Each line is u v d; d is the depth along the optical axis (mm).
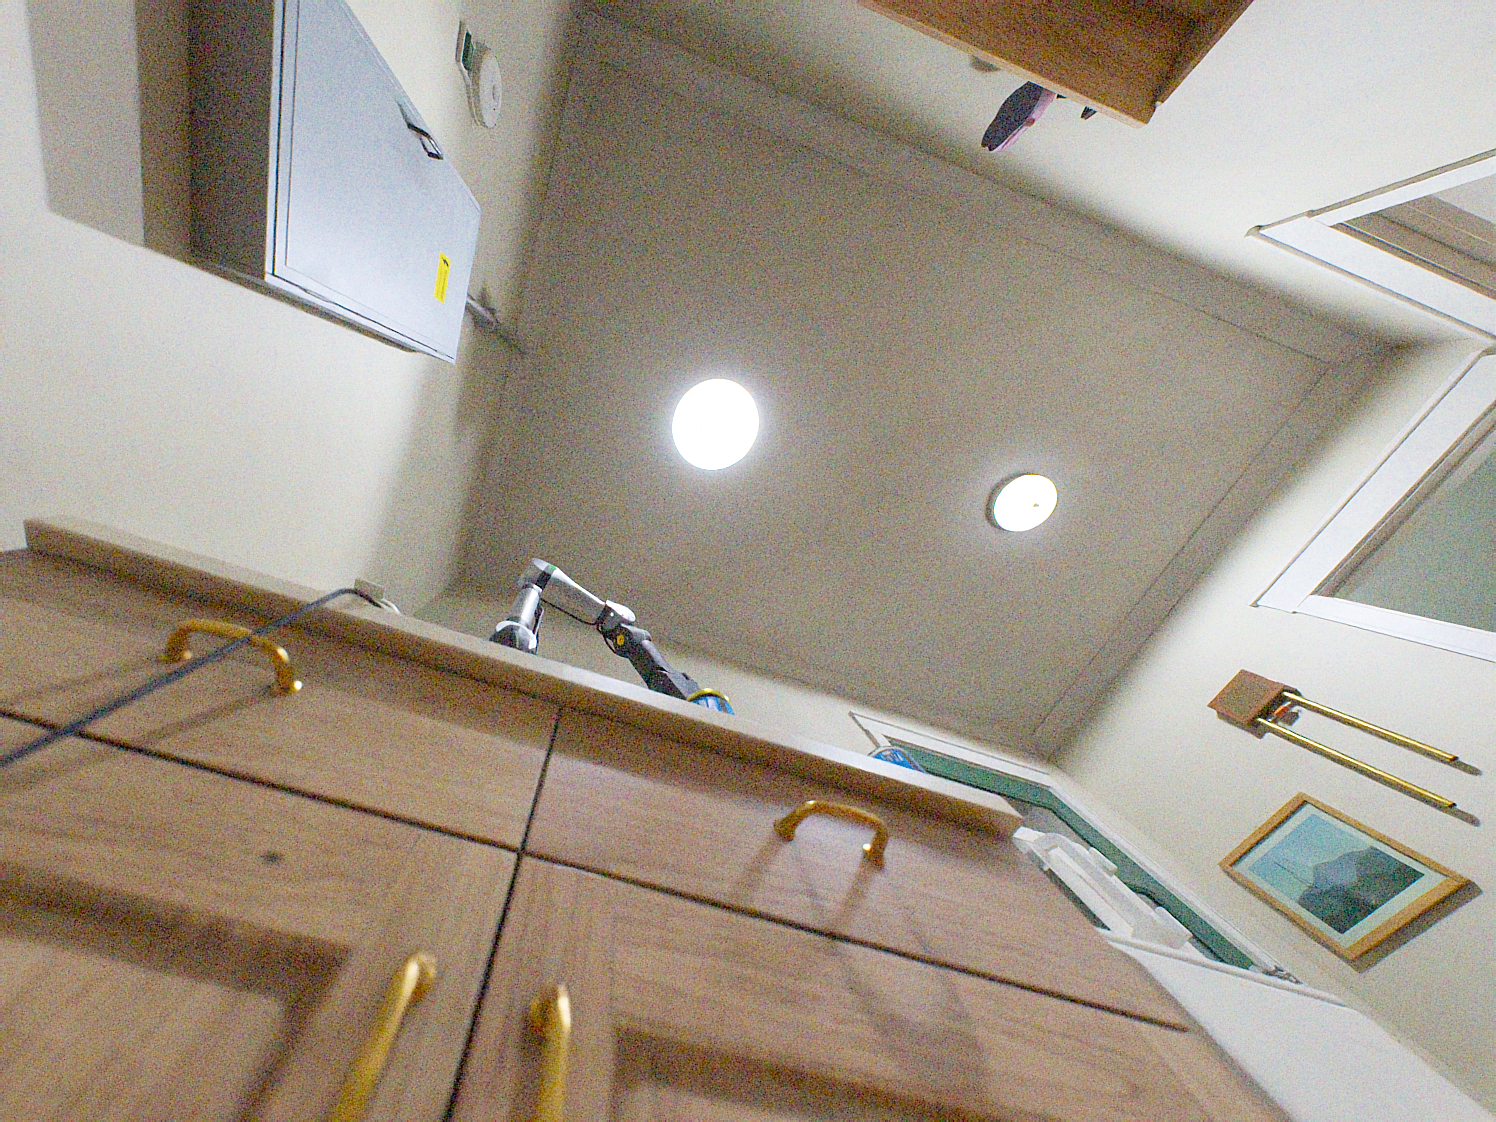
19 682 281
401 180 689
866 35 1165
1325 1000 515
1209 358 1681
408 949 218
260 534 753
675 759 422
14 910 192
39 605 345
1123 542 1931
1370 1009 1245
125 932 197
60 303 419
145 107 434
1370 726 1372
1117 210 1420
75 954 185
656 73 1449
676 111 1489
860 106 1370
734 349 1728
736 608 2103
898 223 1573
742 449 1584
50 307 413
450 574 1830
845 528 1954
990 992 300
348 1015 190
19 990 170
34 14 351
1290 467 1734
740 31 1268
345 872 241
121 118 420
